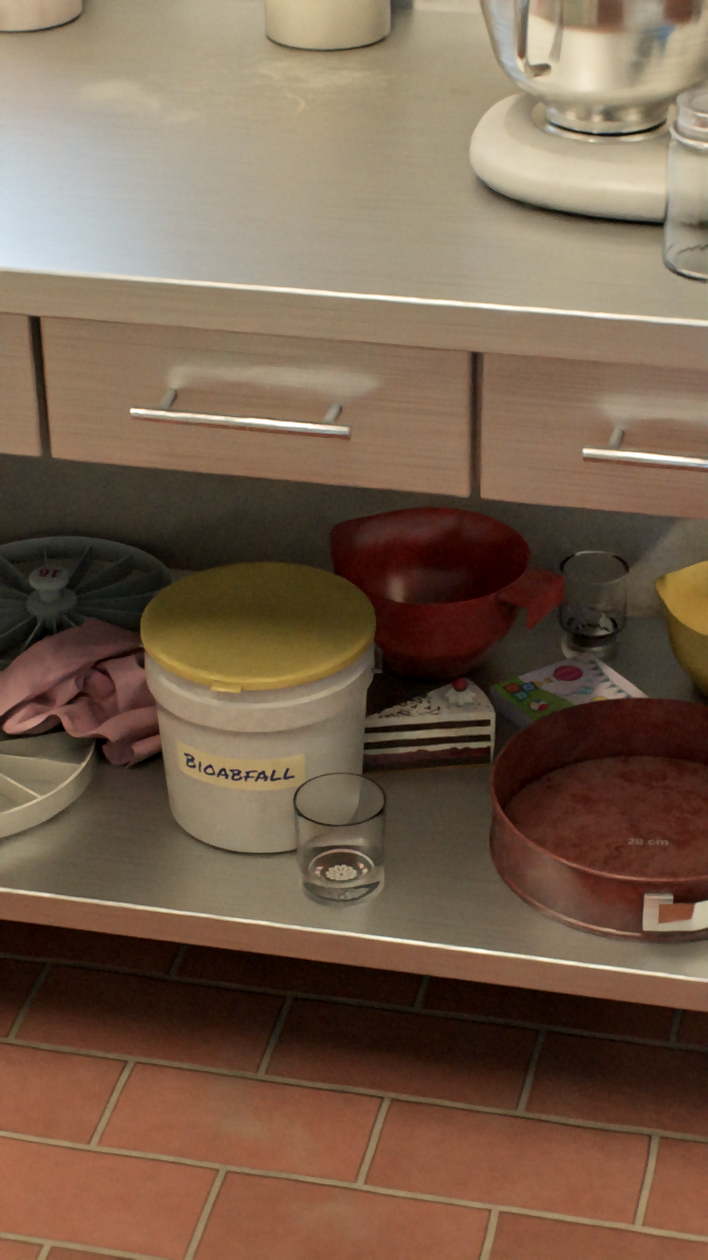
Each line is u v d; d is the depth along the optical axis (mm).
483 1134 2347
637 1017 2486
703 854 2314
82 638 2484
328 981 2540
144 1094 2401
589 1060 2433
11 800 2409
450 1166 2312
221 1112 2378
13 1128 2364
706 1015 2487
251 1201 2277
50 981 2547
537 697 2510
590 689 2522
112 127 2165
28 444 2026
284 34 2333
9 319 1972
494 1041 2459
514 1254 2217
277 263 1909
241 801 2295
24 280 1913
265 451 1980
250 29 2386
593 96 1947
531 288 1862
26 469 2821
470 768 2444
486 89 2233
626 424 1899
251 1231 2245
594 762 2441
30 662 2488
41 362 2009
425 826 2363
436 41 2347
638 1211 2259
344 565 2621
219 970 2558
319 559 2794
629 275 1880
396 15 2415
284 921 2244
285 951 2253
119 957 2578
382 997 2518
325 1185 2293
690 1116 2364
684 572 2565
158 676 2275
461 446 1940
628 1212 2258
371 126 2158
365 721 2406
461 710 2417
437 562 2672
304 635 2280
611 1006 2501
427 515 2654
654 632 2653
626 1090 2396
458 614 2493
